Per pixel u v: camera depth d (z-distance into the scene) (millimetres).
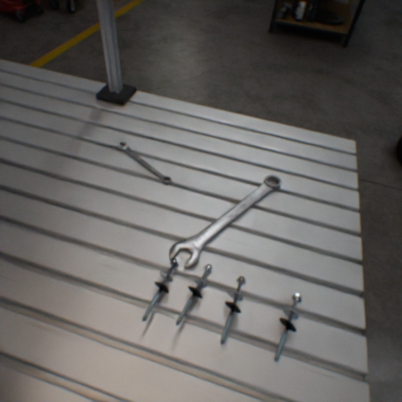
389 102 2181
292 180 515
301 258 414
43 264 381
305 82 2287
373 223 1418
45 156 509
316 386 314
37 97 622
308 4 3165
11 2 2576
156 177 497
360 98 2188
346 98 2173
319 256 419
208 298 367
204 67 2326
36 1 2684
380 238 1363
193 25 2874
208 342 334
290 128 616
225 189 490
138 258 397
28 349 317
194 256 396
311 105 2074
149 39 2591
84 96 637
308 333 349
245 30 2888
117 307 352
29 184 466
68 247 399
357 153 1760
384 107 2129
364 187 1575
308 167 540
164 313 364
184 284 377
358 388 315
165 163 520
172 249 401
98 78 2102
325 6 3163
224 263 401
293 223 454
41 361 310
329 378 320
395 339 1072
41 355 314
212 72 2283
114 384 302
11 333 326
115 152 529
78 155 517
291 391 309
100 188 478
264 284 385
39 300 351
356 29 3131
